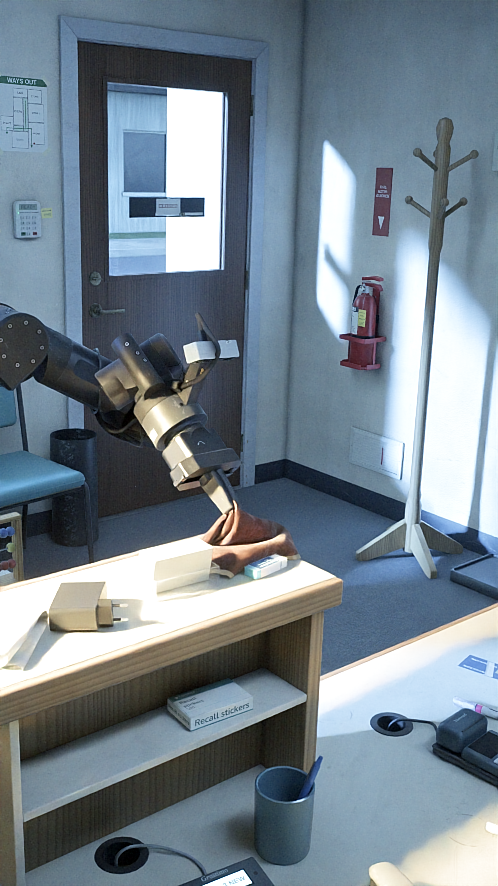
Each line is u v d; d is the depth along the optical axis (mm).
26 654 1077
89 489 4136
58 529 4172
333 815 1355
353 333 4454
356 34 4328
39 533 4302
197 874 1234
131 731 1248
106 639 1134
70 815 1252
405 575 3987
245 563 1320
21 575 2792
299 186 4768
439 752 1492
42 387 4145
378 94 4283
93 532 4210
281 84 4568
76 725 1223
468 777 1449
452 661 1791
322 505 4780
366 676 1729
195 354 1315
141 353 1385
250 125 4515
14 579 2803
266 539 1408
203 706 1272
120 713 1265
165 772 1343
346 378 4720
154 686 1292
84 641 1128
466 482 4236
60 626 1142
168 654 1145
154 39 4071
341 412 4784
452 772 1460
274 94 4556
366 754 1499
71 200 4005
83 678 1073
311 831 1272
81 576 1304
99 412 1638
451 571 3931
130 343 1387
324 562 4094
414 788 1420
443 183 3722
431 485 4398
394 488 4582
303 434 5032
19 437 4132
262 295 4803
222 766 1414
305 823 1246
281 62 4538
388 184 4316
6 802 1085
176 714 1276
